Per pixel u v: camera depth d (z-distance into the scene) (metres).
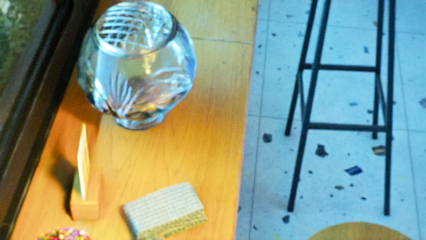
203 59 1.303
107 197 1.069
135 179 1.095
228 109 1.208
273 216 2.551
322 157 2.758
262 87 3.047
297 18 3.403
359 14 3.431
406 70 3.134
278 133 2.850
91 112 1.201
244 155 2.764
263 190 2.638
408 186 2.653
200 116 1.196
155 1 1.433
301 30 3.335
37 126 1.120
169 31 1.108
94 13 1.410
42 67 1.158
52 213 1.047
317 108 2.955
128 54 1.077
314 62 2.305
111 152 1.136
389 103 2.355
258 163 2.734
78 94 1.233
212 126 1.179
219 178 1.098
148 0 1.435
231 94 1.235
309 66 2.634
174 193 1.039
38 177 1.097
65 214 1.046
